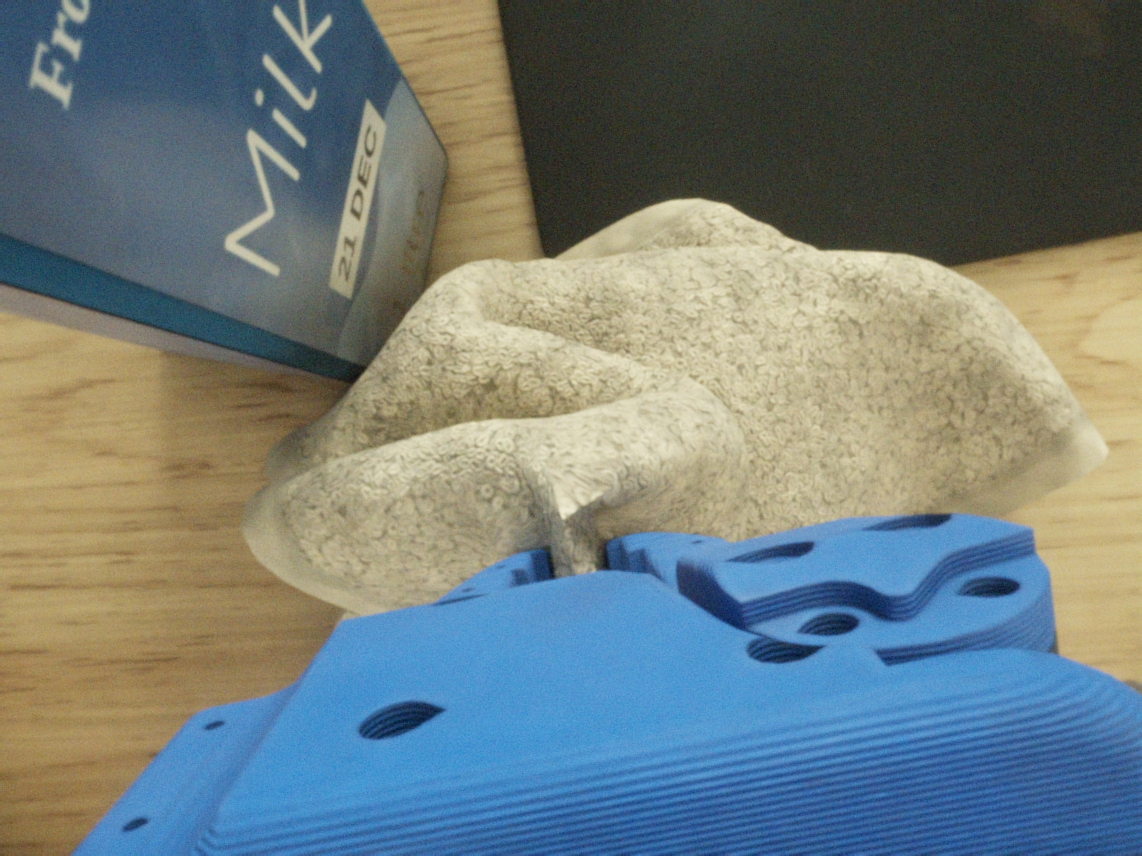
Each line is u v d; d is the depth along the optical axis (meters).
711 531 0.168
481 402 0.191
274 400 0.246
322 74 0.149
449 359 0.189
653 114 0.242
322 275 0.166
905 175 0.240
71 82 0.088
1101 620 0.237
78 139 0.091
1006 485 0.219
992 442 0.215
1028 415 0.207
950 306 0.205
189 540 0.245
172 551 0.245
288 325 0.155
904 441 0.219
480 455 0.137
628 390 0.195
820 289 0.204
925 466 0.225
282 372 0.226
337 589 0.162
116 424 0.247
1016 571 0.054
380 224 0.195
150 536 0.246
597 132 0.242
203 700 0.243
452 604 0.065
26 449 0.248
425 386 0.190
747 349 0.201
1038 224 0.238
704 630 0.051
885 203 0.239
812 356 0.204
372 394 0.192
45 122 0.086
